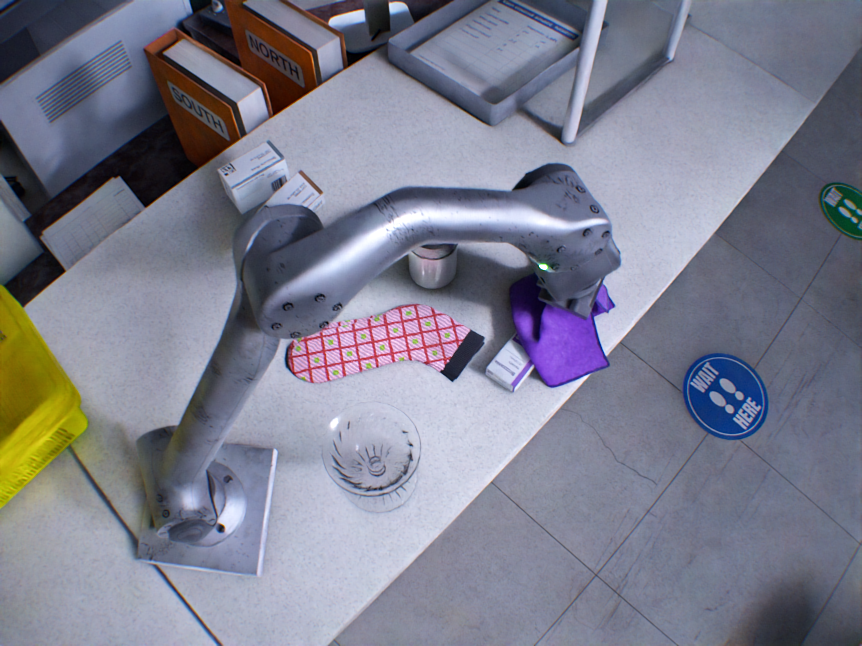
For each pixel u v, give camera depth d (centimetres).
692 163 103.5
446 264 87.4
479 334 88.0
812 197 228.8
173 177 134.9
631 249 95.1
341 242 41.0
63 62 147.4
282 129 106.9
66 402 72.3
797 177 233.4
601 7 80.6
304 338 87.5
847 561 165.3
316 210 98.6
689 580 165.5
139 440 66.4
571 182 51.1
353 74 113.3
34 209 227.6
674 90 112.0
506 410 83.4
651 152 104.4
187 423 56.1
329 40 109.8
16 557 73.3
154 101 180.3
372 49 153.8
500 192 48.0
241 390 51.2
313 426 82.5
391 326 88.3
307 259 40.7
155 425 82.4
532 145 104.8
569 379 85.1
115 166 137.1
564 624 161.1
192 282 92.7
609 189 100.5
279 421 82.8
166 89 115.7
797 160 237.8
